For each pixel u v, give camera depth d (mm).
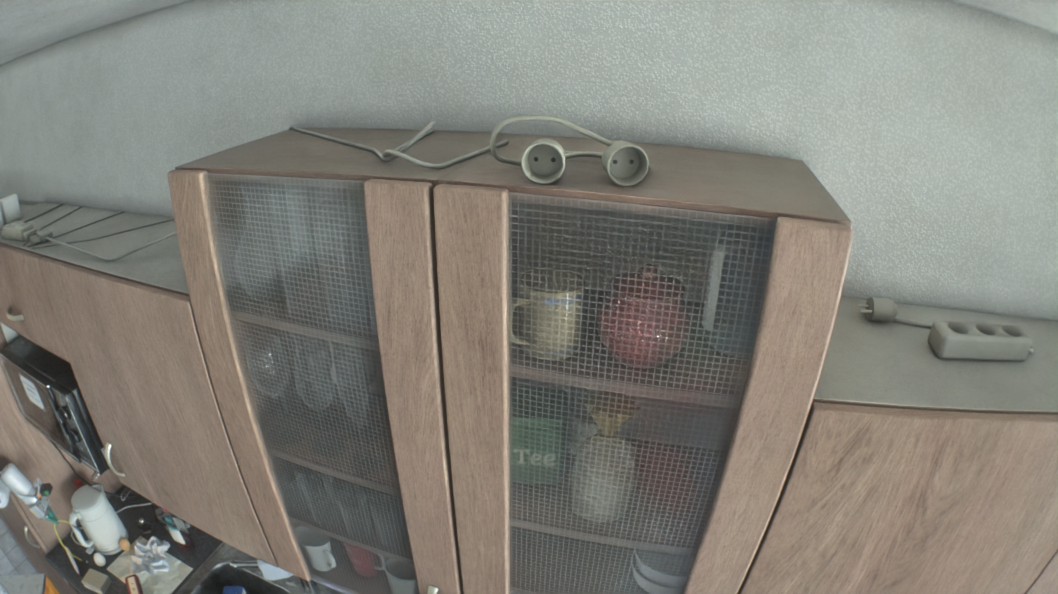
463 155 734
